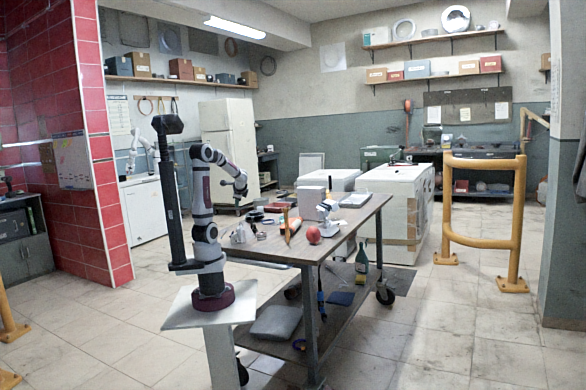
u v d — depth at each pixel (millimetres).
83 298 3032
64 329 2515
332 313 2030
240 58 7150
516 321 2245
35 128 3393
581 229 1932
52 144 3240
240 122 5442
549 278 2069
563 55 1806
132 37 4905
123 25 4757
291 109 7170
